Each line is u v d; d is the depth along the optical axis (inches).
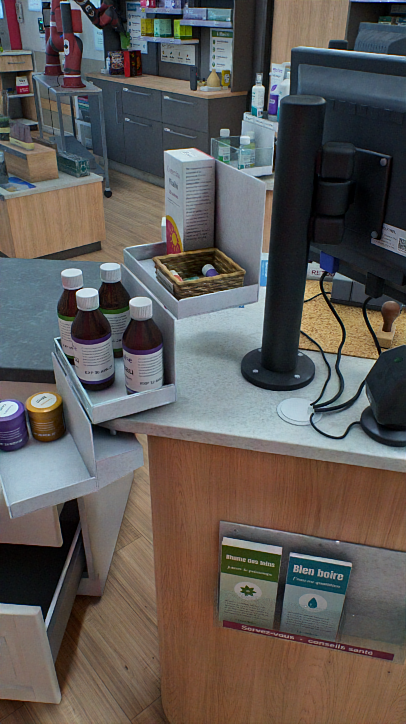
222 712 50.87
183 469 36.46
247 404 34.91
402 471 31.37
